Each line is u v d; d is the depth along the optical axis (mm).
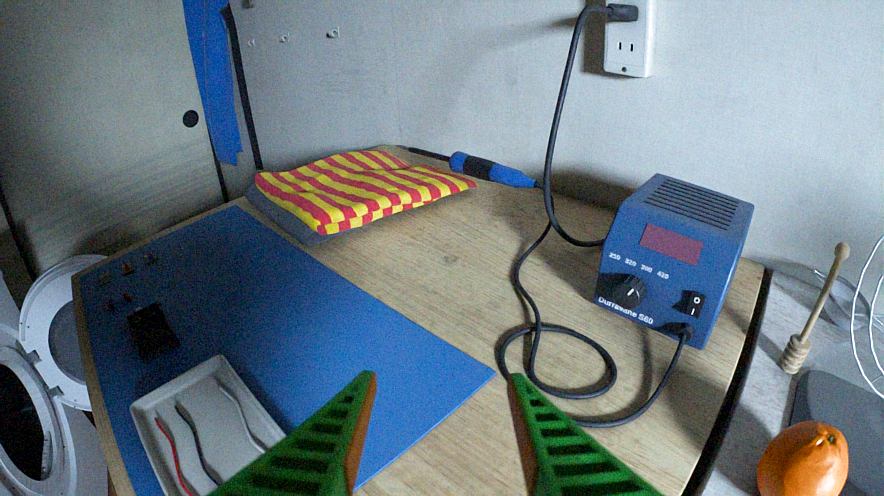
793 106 302
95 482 764
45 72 859
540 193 538
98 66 1001
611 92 438
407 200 479
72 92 963
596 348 300
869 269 289
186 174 1393
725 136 367
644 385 267
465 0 511
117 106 1107
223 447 228
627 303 298
